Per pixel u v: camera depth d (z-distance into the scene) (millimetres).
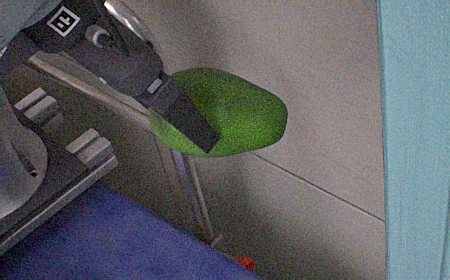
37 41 558
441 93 271
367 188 1093
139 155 1478
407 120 318
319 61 987
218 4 1042
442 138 281
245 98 634
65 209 1079
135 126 1414
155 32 1180
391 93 323
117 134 1481
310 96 1044
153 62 548
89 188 1095
